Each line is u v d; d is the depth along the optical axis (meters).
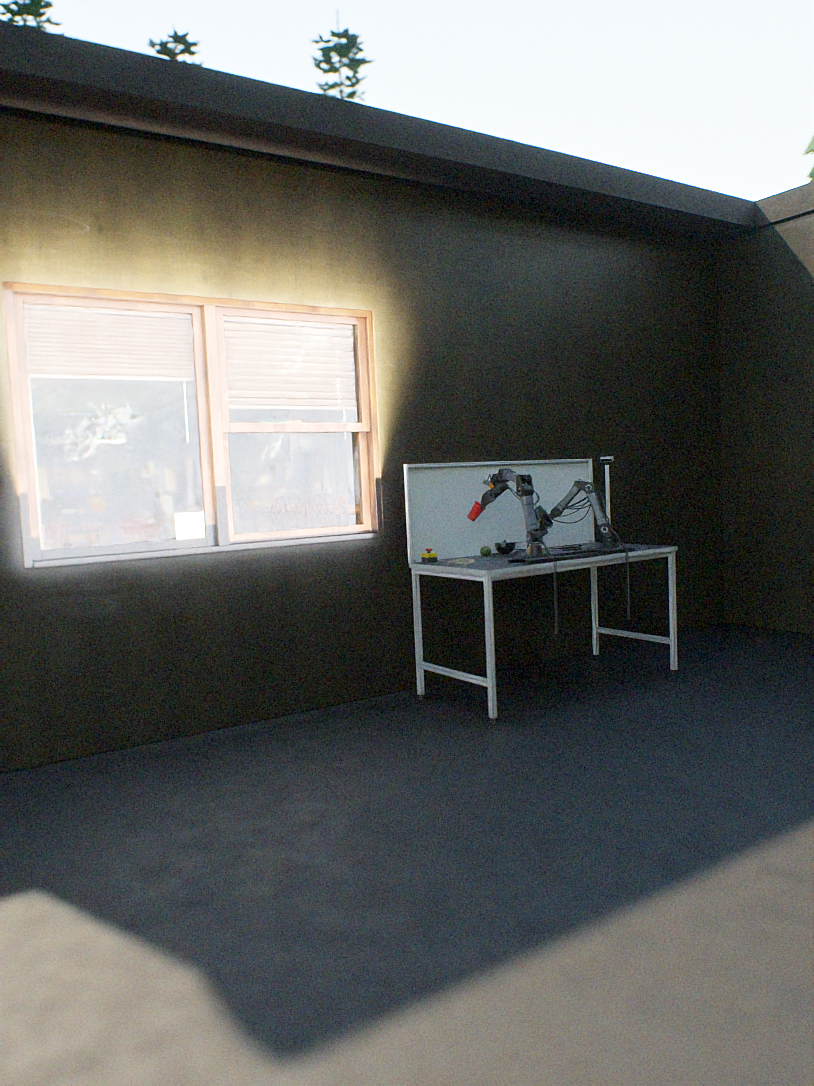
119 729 4.126
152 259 4.121
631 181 5.479
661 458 6.264
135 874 2.760
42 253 3.839
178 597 4.266
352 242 4.738
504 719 4.366
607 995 1.997
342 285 4.714
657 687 4.860
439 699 4.830
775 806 3.066
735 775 3.401
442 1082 1.729
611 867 2.658
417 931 2.332
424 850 2.851
